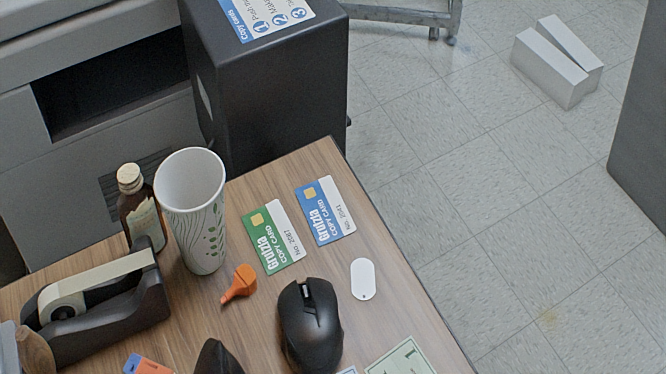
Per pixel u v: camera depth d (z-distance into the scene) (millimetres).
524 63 2342
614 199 1975
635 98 1813
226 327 639
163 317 637
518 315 1709
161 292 612
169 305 634
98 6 836
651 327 1681
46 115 939
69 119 938
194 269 672
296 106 818
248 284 651
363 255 697
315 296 628
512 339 1663
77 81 990
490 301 1738
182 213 590
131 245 669
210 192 674
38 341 461
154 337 631
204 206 595
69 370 606
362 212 735
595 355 1631
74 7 807
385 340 631
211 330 637
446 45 2472
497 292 1756
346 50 807
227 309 653
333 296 633
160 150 1025
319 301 621
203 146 1072
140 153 1006
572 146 2124
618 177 2001
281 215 729
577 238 1876
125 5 845
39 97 910
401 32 2523
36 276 675
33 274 676
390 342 630
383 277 679
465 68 2382
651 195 1880
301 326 599
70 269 681
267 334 635
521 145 2124
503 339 1663
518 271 1801
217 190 664
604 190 1999
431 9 2629
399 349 625
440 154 2094
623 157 1947
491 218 1924
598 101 2274
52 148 908
